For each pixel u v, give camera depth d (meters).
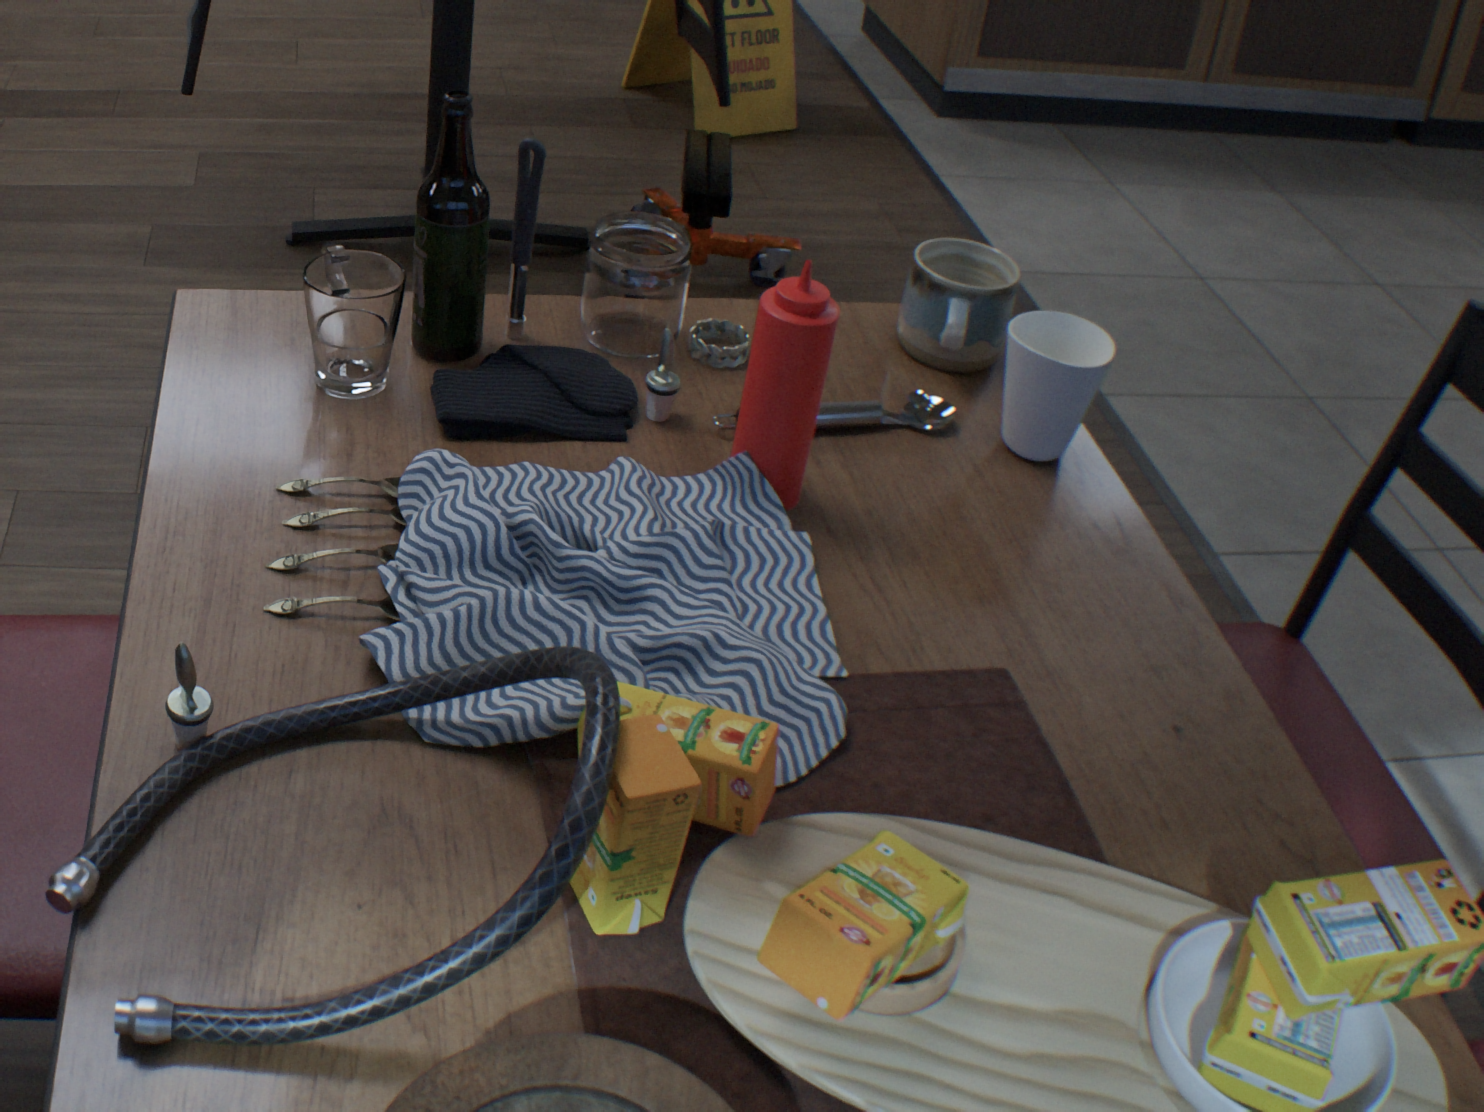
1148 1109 0.645
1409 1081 0.636
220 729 0.899
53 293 2.907
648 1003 0.743
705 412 1.207
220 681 0.957
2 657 1.353
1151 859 0.804
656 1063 0.630
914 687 0.931
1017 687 0.926
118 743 0.912
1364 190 3.334
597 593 1.003
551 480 1.126
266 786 0.882
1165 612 0.985
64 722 1.283
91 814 0.866
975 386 1.235
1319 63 3.414
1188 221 3.171
